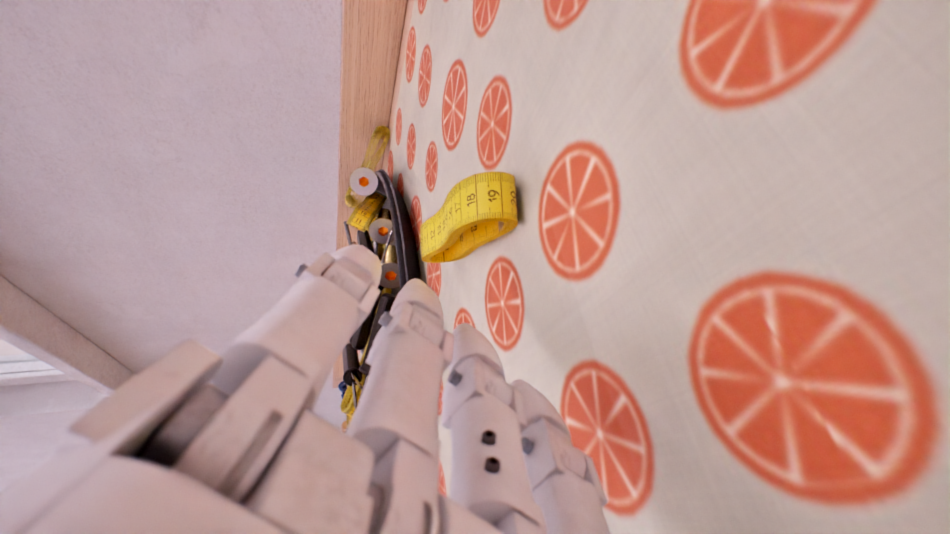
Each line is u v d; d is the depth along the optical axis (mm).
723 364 86
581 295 134
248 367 51
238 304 892
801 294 72
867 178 63
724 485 87
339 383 1433
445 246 206
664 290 101
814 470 70
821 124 69
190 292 815
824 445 69
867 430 63
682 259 96
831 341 68
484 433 70
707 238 89
